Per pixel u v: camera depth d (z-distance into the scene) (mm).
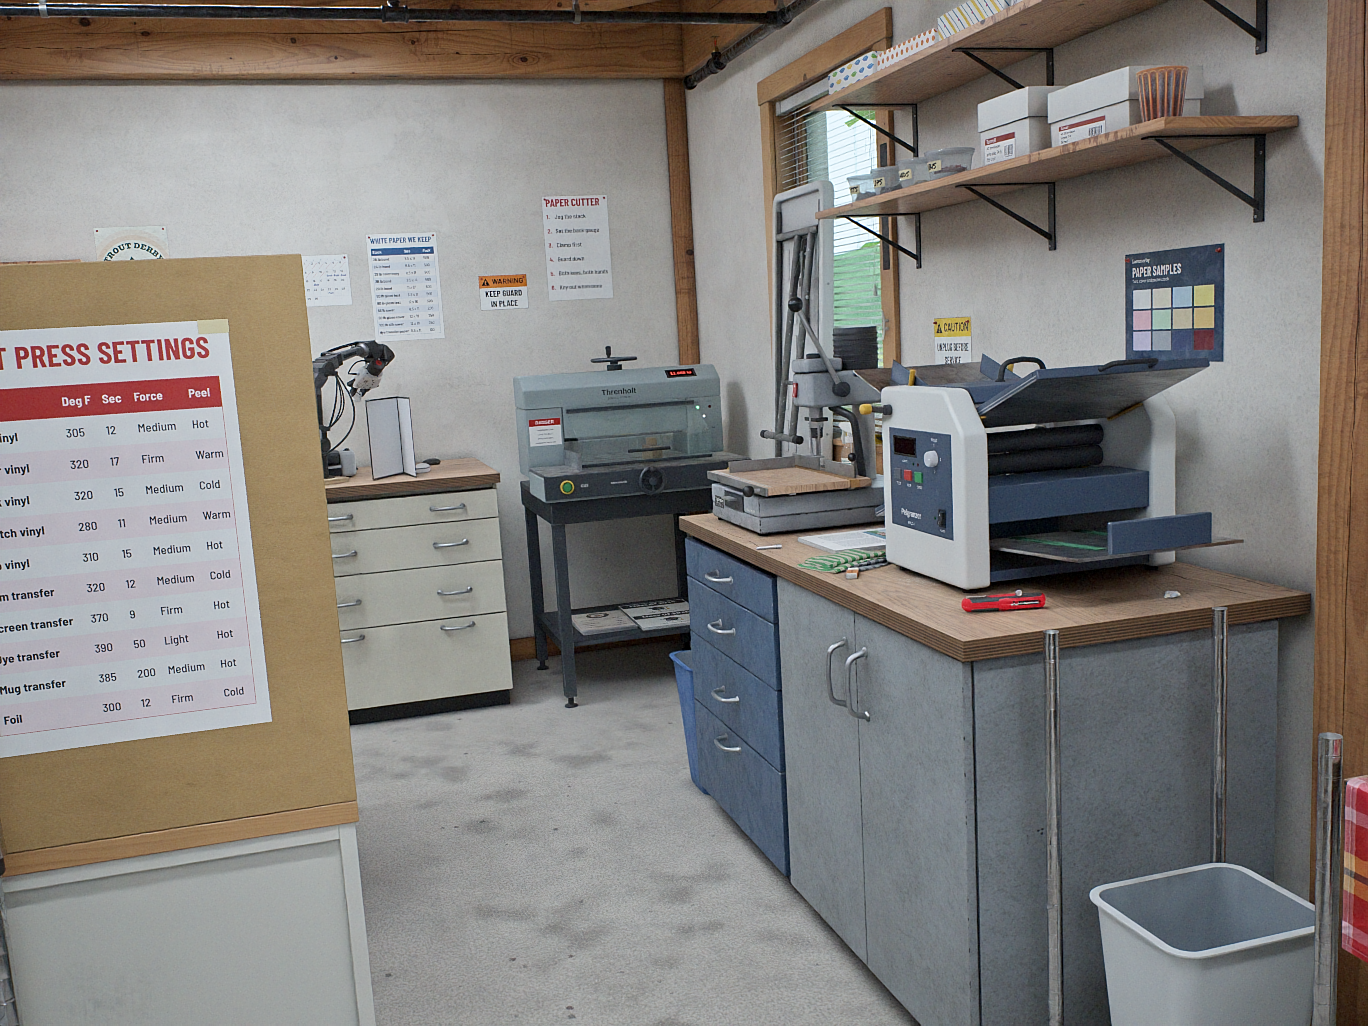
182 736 1349
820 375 3253
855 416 3269
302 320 1328
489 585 4715
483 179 5212
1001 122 2656
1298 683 2291
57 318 1262
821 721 2689
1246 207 2297
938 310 3443
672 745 4258
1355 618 2058
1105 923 1973
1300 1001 1876
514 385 4883
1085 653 2121
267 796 1383
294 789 1390
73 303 1264
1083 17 2536
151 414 1298
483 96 5168
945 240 3368
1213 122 2112
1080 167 2598
